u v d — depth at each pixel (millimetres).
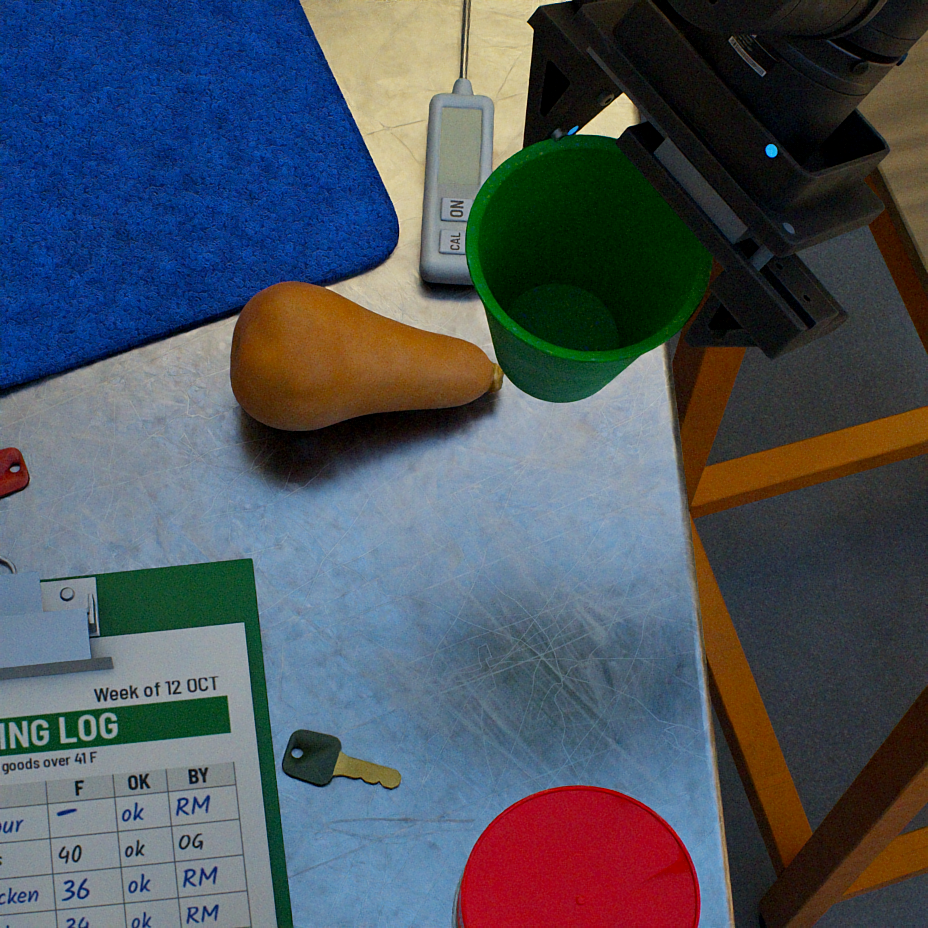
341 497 960
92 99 1038
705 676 934
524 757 913
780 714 1851
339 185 1023
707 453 1677
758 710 1708
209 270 1000
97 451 964
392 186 1029
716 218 676
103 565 941
